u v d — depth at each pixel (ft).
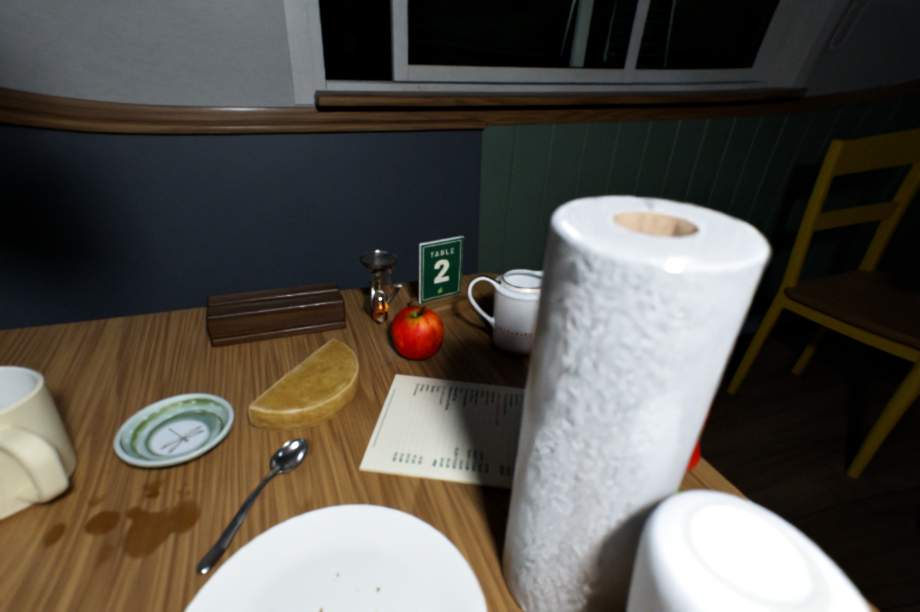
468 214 4.370
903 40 5.678
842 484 4.898
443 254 2.264
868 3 5.020
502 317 2.031
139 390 1.806
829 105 5.722
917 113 6.308
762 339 5.528
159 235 3.506
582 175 4.878
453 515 1.397
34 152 3.122
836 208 6.691
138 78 3.237
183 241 3.578
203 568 1.221
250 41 3.356
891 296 5.044
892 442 5.471
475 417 1.738
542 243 5.080
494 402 1.813
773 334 7.303
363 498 1.434
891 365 6.745
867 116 6.040
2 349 1.999
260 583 1.180
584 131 4.655
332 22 33.765
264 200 3.680
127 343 2.058
